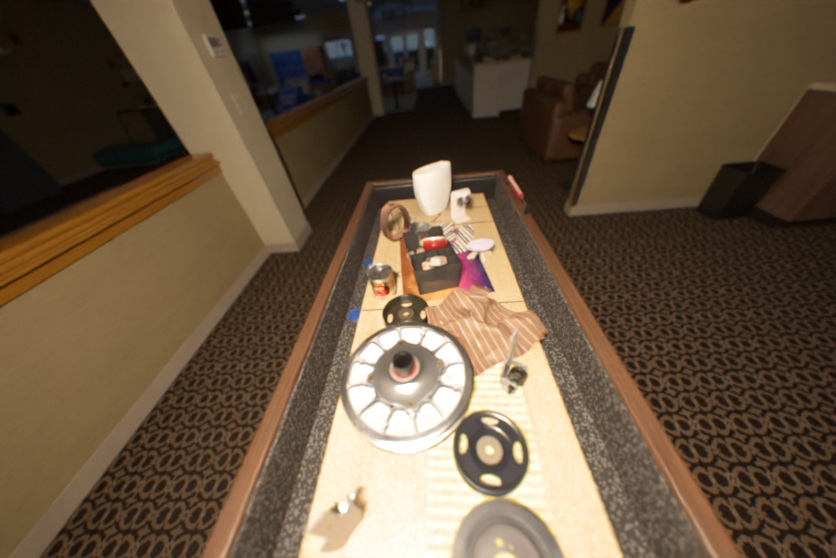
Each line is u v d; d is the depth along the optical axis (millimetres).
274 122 2707
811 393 1191
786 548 860
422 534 428
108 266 1289
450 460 498
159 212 1542
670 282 1769
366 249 1236
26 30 4735
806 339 1383
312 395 666
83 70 5484
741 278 1737
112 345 1286
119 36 1491
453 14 10381
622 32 1685
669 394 1245
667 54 1719
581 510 431
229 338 1766
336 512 422
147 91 6704
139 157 5519
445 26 10615
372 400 532
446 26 10615
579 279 1871
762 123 1985
